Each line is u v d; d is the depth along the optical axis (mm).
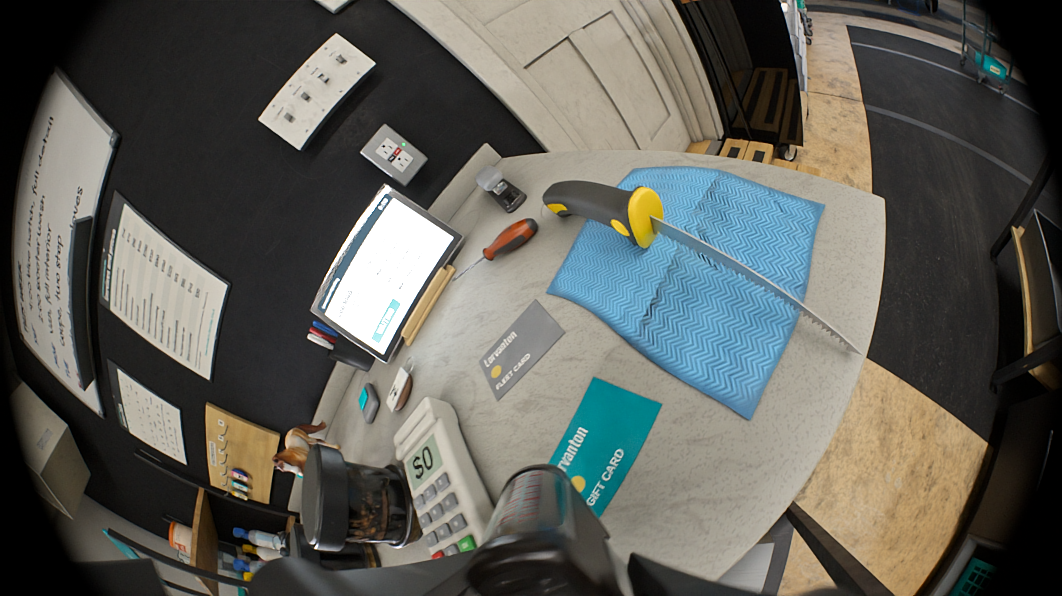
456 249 433
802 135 667
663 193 215
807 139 813
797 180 130
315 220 387
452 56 388
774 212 138
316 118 288
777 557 277
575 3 538
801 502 384
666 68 820
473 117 478
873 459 256
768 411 99
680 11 569
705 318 148
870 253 77
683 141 1100
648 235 177
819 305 99
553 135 572
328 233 412
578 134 801
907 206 325
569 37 602
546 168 378
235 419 342
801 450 76
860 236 84
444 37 343
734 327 133
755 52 519
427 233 382
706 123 987
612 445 148
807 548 267
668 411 138
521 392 214
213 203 230
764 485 80
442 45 364
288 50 197
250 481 378
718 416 117
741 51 564
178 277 203
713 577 66
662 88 892
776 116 710
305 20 179
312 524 117
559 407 186
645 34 701
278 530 470
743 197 159
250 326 354
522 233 293
